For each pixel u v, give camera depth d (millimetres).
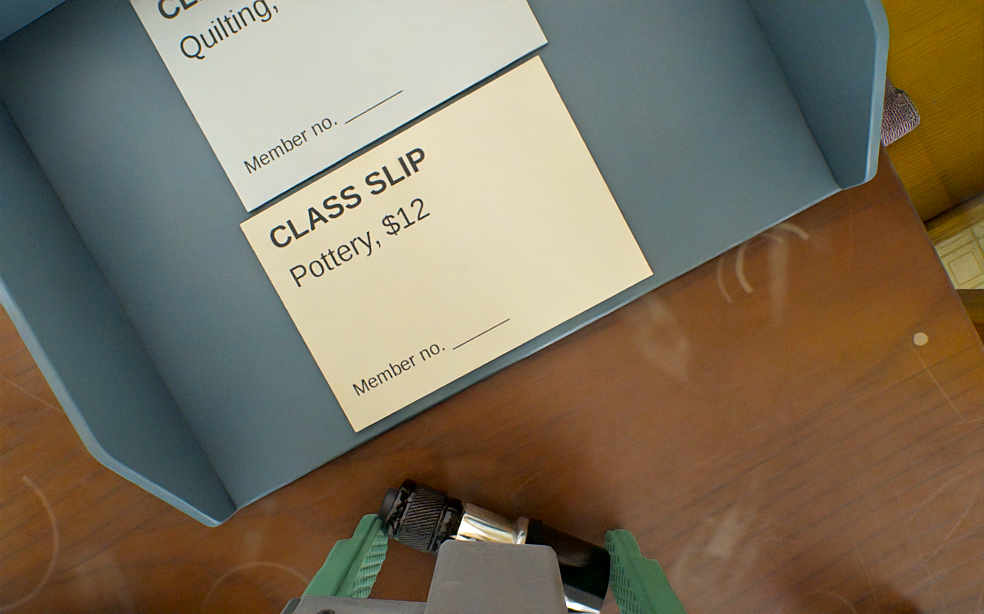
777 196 219
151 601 244
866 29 170
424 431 235
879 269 224
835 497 231
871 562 233
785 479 231
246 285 228
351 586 177
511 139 219
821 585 234
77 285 212
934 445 228
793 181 218
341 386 228
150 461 201
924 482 230
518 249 222
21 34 224
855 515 231
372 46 218
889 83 562
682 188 220
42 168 227
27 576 245
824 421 229
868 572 233
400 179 221
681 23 215
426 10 217
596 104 219
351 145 221
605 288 222
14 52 225
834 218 223
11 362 239
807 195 218
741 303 227
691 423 231
